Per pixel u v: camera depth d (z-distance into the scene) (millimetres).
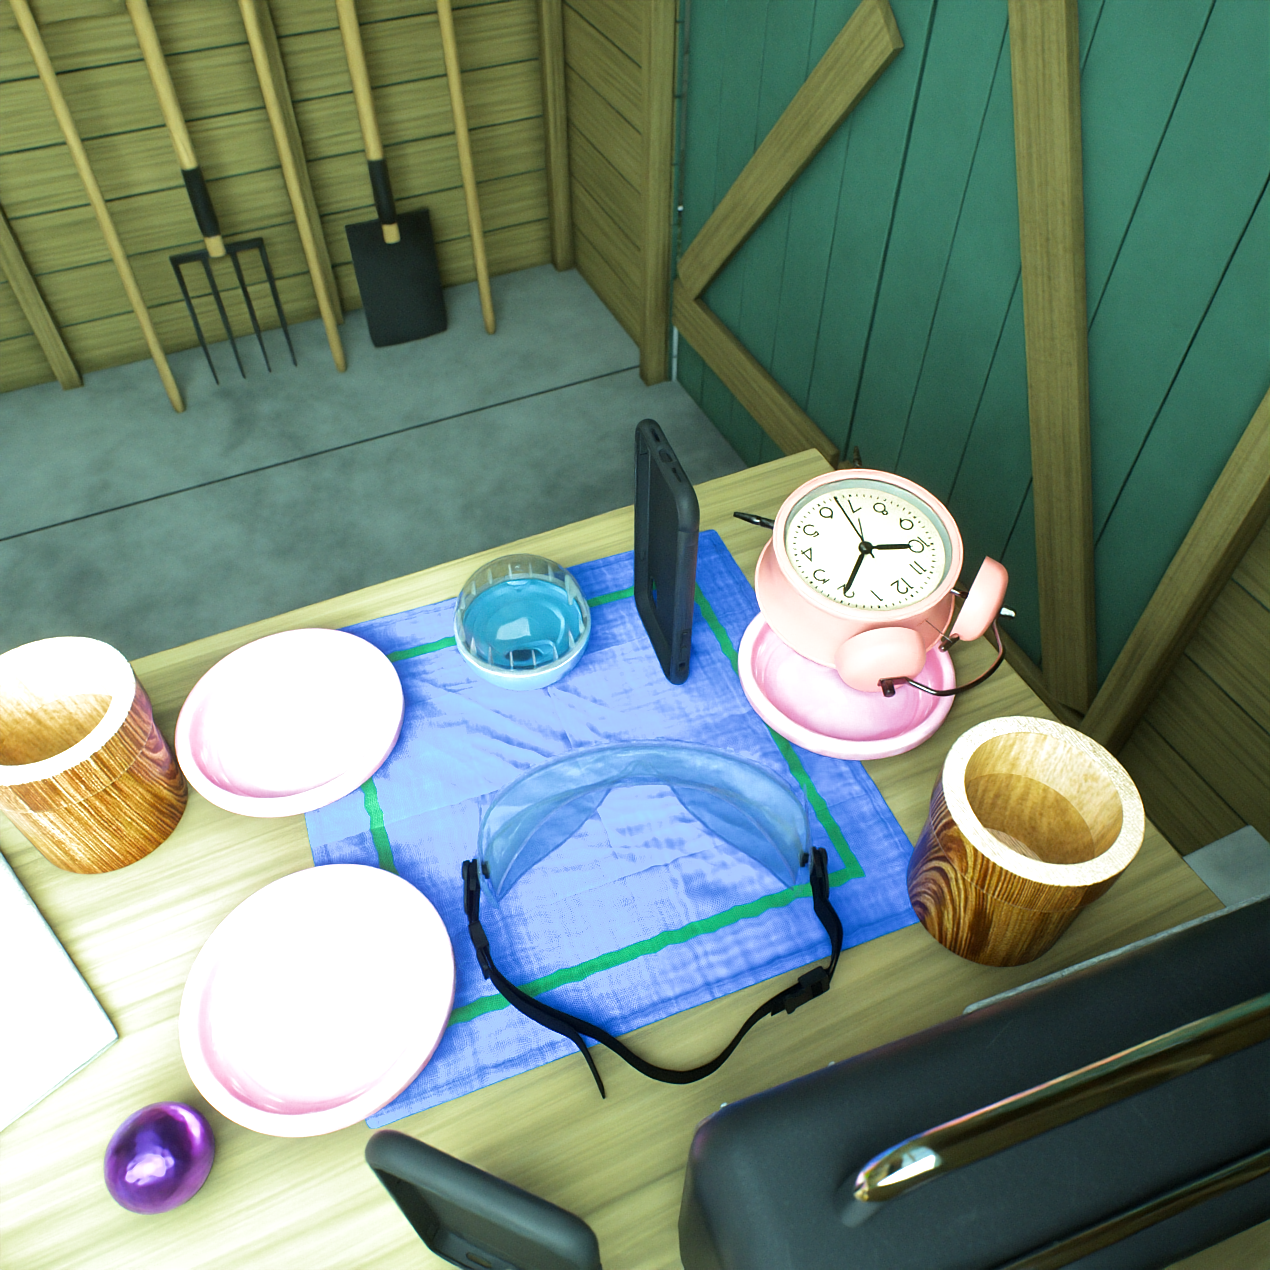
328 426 2183
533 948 518
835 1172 311
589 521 721
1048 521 1291
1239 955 355
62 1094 474
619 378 2291
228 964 496
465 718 610
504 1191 310
